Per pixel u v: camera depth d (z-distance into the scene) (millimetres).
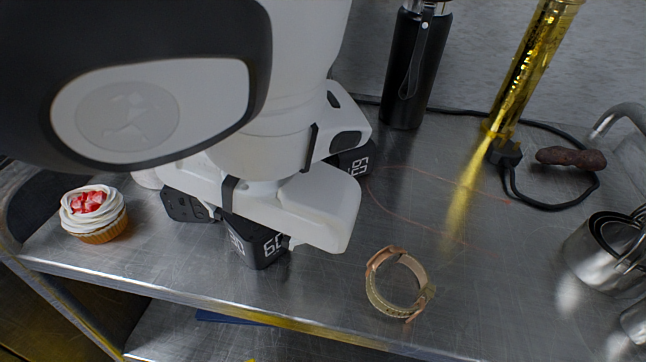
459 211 458
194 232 409
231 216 350
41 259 372
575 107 682
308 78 176
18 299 509
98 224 369
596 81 640
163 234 404
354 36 674
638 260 334
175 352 602
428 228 433
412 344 326
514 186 483
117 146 123
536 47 481
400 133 586
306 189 270
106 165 126
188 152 143
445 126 609
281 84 170
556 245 424
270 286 362
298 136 208
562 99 676
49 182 527
